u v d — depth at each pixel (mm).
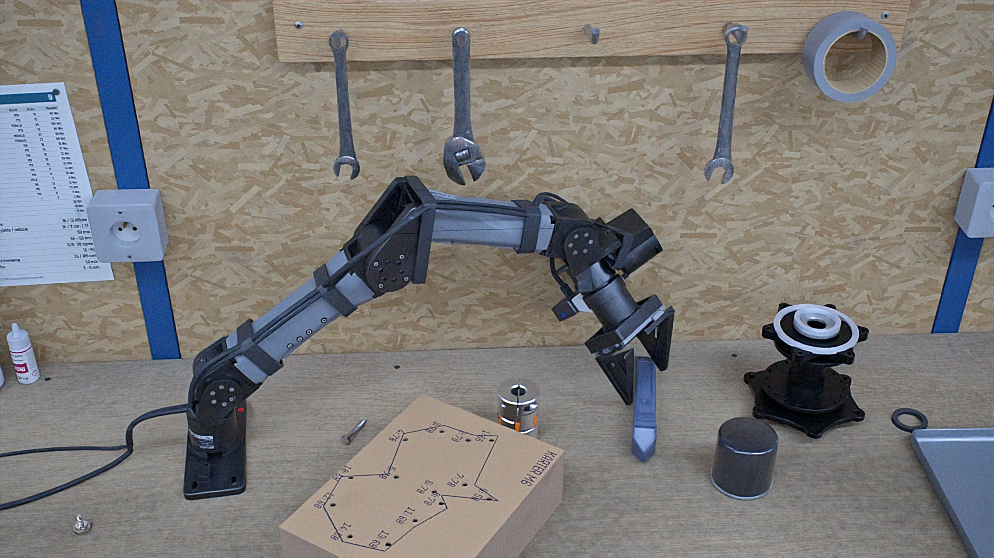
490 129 1469
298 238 1539
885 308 1669
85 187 1475
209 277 1564
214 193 1493
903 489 1397
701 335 1674
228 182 1486
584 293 1487
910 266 1631
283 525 1222
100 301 1573
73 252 1526
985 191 1505
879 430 1495
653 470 1425
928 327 1694
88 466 1426
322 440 1472
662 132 1487
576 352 1644
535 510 1303
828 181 1544
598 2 1364
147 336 1611
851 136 1509
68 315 1582
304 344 1636
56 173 1461
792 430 1494
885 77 1378
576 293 1542
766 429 1377
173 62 1391
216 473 1401
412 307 1613
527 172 1507
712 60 1436
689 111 1473
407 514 1238
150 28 1366
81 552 1300
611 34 1388
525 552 1303
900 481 1409
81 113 1420
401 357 1631
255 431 1487
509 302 1619
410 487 1275
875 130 1506
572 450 1457
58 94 1401
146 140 1446
